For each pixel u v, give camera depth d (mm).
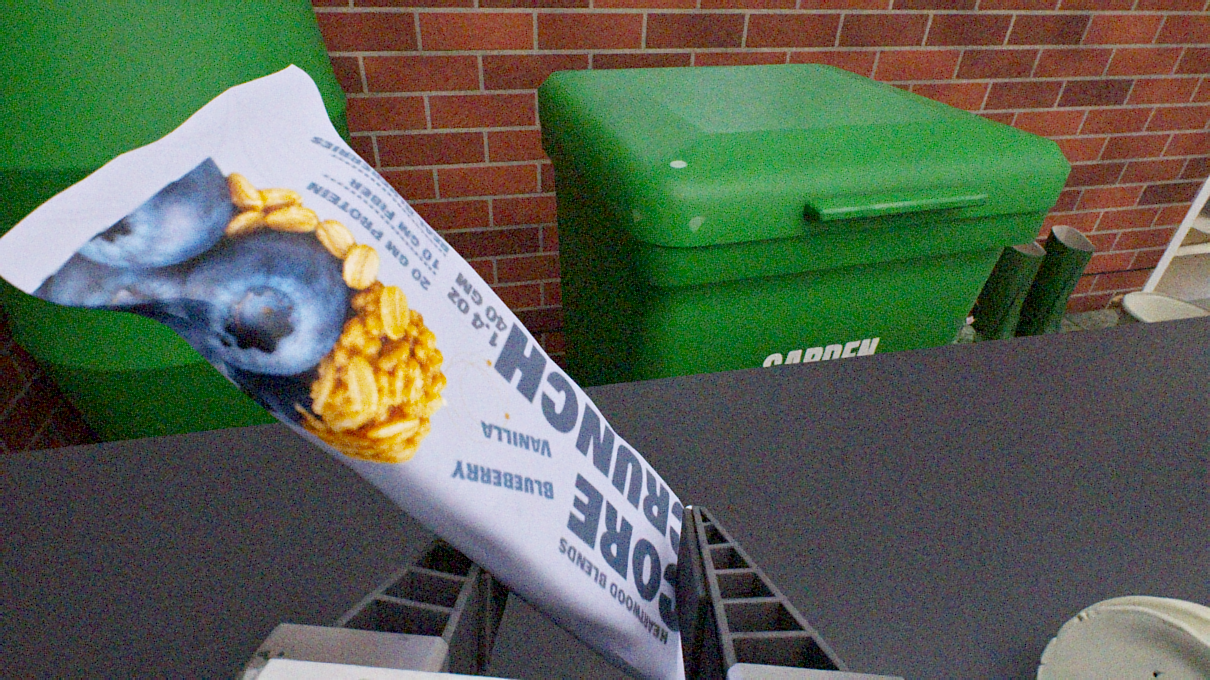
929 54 1474
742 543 345
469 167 1367
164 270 79
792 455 403
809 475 389
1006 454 410
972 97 1564
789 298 650
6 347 1014
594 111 694
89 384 818
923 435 423
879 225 595
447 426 105
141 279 77
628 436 414
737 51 1366
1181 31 1601
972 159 604
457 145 1335
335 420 91
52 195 670
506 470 114
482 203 1418
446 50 1232
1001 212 632
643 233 552
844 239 600
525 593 122
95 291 73
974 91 1556
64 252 73
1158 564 341
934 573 332
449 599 115
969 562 339
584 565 124
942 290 711
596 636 133
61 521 344
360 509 357
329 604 307
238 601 307
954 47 1479
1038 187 628
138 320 762
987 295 1773
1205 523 366
